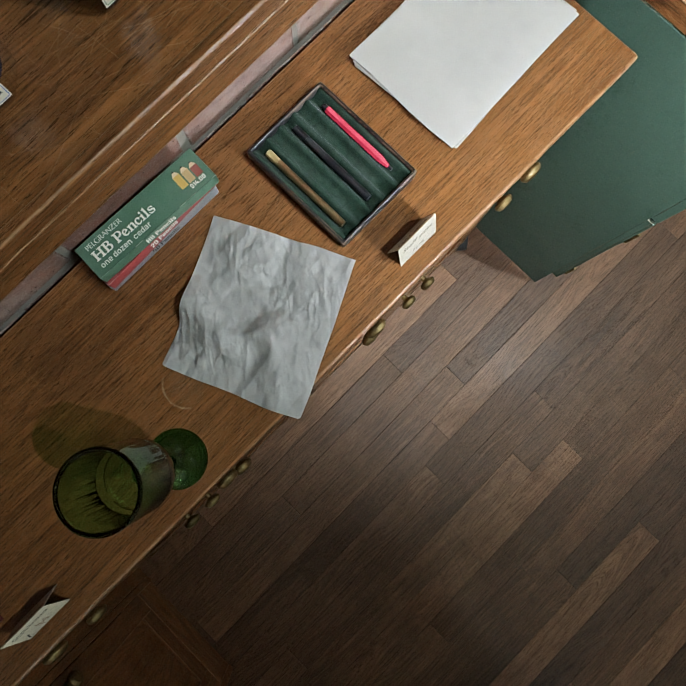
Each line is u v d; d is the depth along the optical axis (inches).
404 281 23.68
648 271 59.52
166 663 48.38
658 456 57.54
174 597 56.62
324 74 24.66
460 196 24.03
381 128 24.38
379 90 24.56
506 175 24.11
